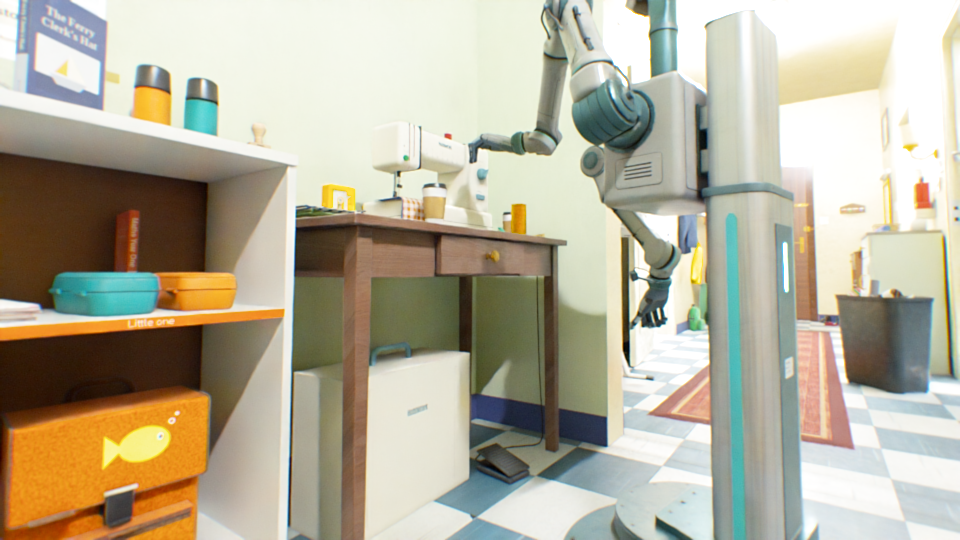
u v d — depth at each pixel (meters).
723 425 0.817
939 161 2.973
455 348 1.945
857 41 4.671
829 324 5.578
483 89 2.105
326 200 1.316
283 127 1.349
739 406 0.800
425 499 1.267
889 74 4.984
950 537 1.117
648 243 1.231
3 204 0.863
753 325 0.791
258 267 1.004
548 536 1.119
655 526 0.900
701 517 0.902
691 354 3.633
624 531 0.902
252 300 1.011
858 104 5.966
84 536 0.750
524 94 1.980
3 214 0.862
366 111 1.599
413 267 1.115
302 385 1.151
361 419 0.965
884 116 5.398
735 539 0.796
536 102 1.944
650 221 3.887
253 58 1.283
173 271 1.085
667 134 0.881
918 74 3.583
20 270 0.878
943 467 1.521
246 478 0.991
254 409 0.986
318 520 1.095
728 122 0.845
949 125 2.853
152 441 0.826
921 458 1.595
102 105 0.785
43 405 0.898
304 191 1.397
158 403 0.846
